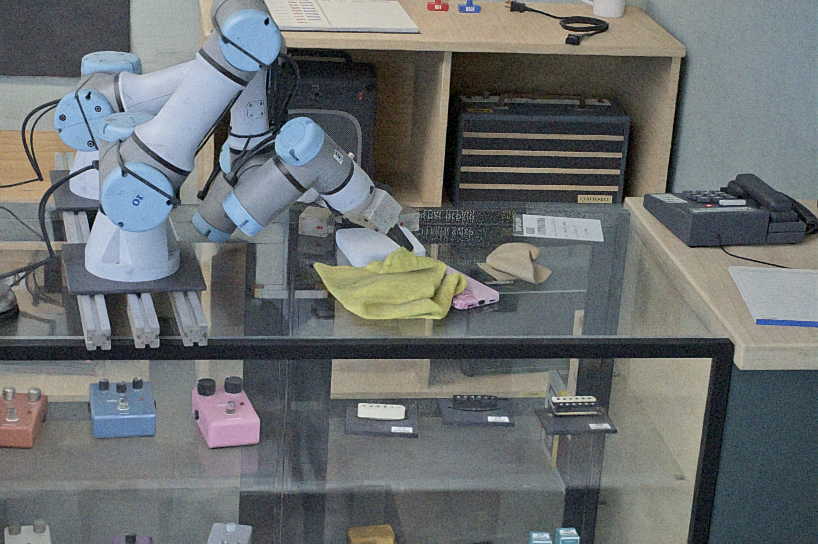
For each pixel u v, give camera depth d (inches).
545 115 160.62
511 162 161.81
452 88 170.42
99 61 100.57
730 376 93.14
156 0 163.53
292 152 85.25
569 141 161.79
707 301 96.96
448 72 153.43
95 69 100.22
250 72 84.02
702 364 97.68
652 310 107.27
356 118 157.46
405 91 169.82
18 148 166.23
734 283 99.64
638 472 110.12
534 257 101.21
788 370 93.51
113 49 164.00
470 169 161.43
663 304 105.02
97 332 84.94
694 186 155.55
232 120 89.38
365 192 88.51
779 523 97.03
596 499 118.96
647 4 170.29
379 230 89.78
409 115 170.78
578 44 152.83
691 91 156.53
